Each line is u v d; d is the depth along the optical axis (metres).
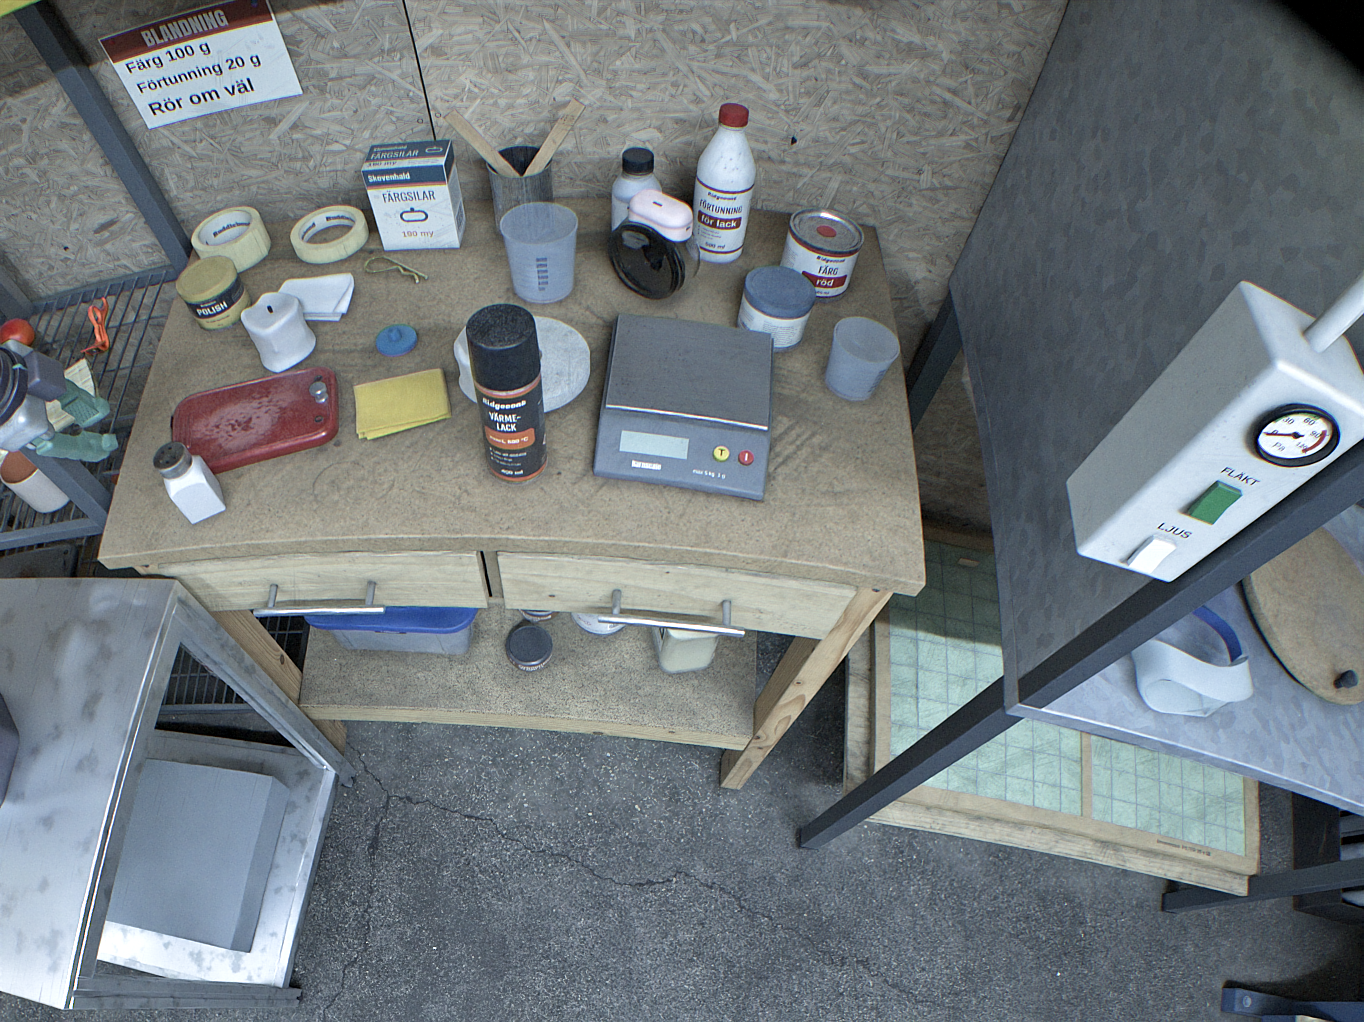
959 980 1.443
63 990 0.856
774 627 0.811
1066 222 0.388
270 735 1.702
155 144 0.605
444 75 0.513
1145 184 0.266
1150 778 1.082
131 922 1.500
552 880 1.597
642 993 1.570
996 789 1.149
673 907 1.554
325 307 0.725
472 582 0.825
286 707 1.229
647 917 1.564
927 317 0.732
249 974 1.563
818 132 0.500
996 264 0.533
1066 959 1.393
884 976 1.475
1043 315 0.480
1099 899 1.372
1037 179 0.399
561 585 0.805
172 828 1.480
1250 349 0.196
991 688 0.711
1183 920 1.327
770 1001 1.522
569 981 1.596
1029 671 0.631
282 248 0.748
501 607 1.285
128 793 0.875
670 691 1.237
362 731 1.663
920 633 1.164
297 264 0.745
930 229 0.585
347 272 0.733
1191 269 0.267
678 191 0.641
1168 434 0.287
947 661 1.155
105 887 0.883
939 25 0.302
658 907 1.559
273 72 0.507
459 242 0.701
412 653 1.316
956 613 1.148
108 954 1.635
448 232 0.684
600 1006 1.586
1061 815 1.123
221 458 0.748
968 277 0.601
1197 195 0.220
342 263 0.734
